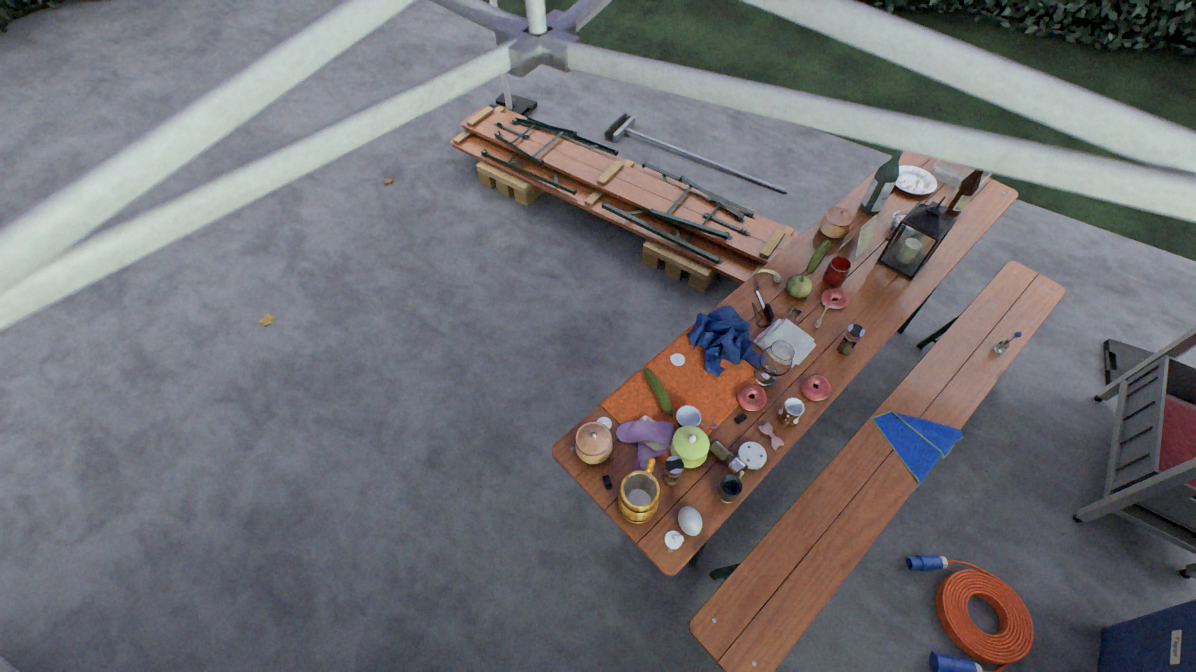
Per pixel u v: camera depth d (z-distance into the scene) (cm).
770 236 290.1
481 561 217.8
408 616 206.5
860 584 211.6
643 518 146.7
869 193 216.8
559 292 299.6
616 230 327.7
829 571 171.0
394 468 241.0
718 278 304.5
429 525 226.3
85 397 263.5
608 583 212.7
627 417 169.5
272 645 201.3
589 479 158.4
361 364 273.2
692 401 172.6
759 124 389.7
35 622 206.4
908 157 244.4
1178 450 209.3
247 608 208.6
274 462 243.1
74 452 246.8
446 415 256.1
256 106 57.7
